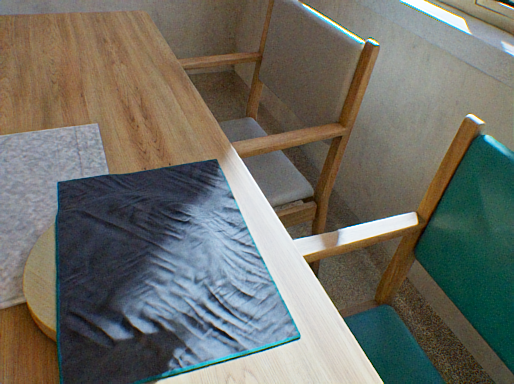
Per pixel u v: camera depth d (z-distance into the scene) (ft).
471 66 3.800
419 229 2.918
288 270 2.042
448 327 4.579
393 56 4.682
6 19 4.163
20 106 2.950
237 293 1.892
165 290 1.769
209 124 3.015
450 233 2.683
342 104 3.833
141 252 1.916
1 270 1.861
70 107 3.006
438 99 4.204
